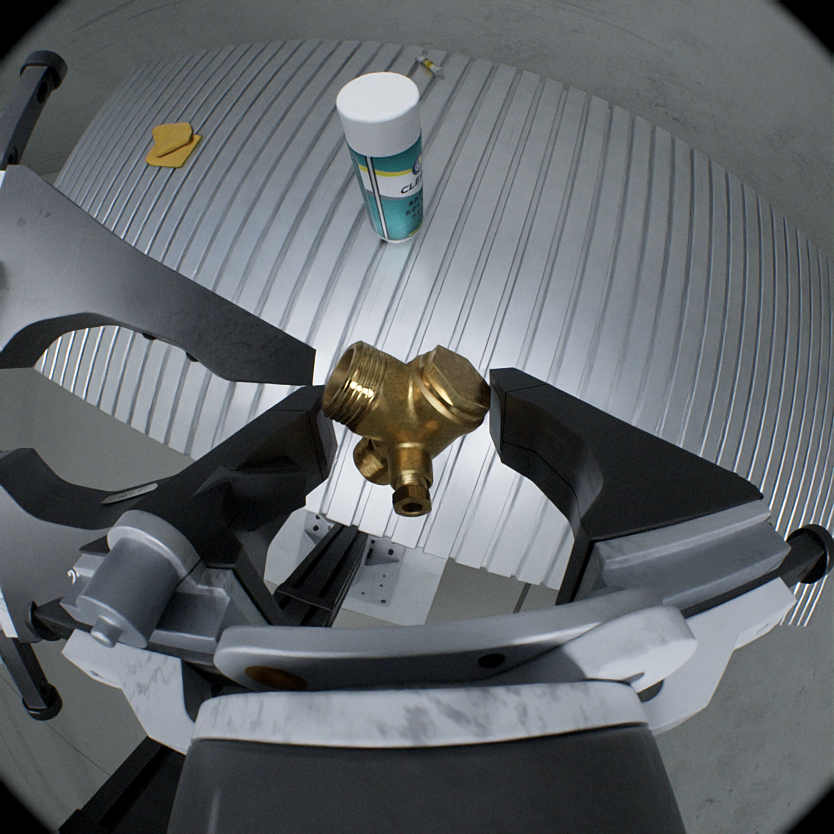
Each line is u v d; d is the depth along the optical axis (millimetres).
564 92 373
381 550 621
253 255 378
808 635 560
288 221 371
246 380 69
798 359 355
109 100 381
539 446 94
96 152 381
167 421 376
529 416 94
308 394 110
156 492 67
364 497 382
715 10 199
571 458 80
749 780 442
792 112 281
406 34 502
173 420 386
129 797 72
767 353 356
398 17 455
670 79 397
